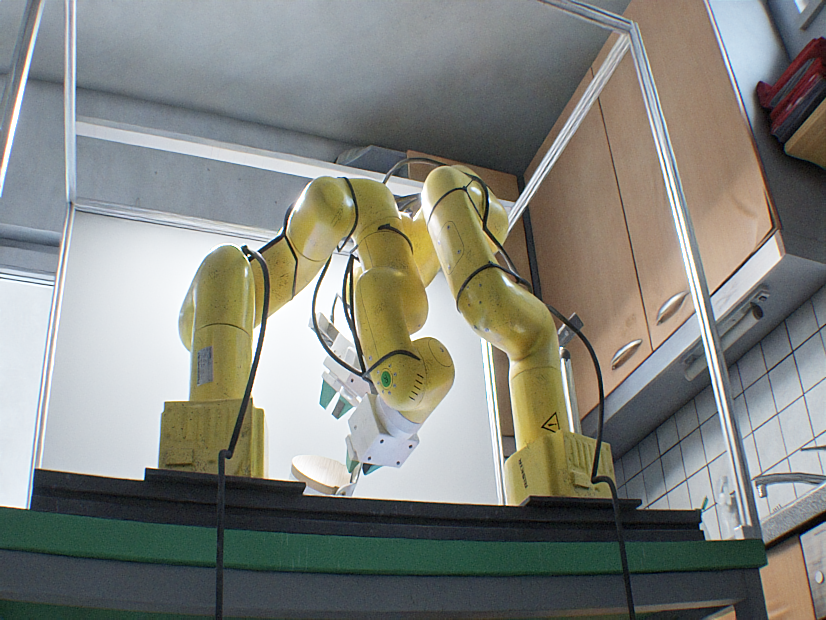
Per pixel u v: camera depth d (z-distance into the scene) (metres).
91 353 1.578
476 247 1.081
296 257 1.122
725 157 1.823
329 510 0.835
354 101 2.890
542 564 0.889
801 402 1.887
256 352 0.819
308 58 2.708
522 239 2.745
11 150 2.477
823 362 1.829
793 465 1.890
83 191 2.524
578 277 2.433
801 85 1.693
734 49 1.892
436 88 2.874
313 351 1.781
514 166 3.251
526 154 3.198
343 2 2.534
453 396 1.873
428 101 2.922
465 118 3.009
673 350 1.962
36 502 0.720
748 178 1.739
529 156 3.209
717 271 1.812
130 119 2.714
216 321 0.918
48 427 1.480
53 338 1.538
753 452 2.035
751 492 1.060
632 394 2.113
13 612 0.890
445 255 1.117
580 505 0.952
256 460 0.833
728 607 1.034
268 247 1.101
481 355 1.954
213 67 2.693
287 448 1.661
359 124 2.986
